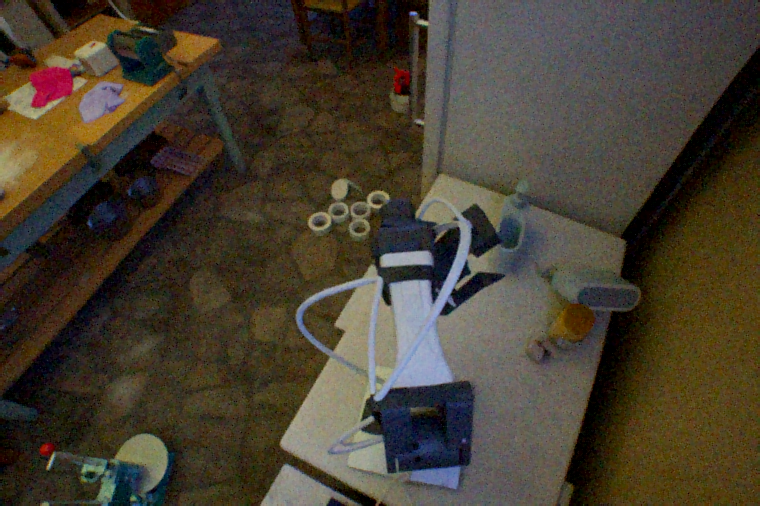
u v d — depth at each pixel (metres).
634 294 0.852
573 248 1.025
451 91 0.974
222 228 2.150
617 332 1.155
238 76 2.889
